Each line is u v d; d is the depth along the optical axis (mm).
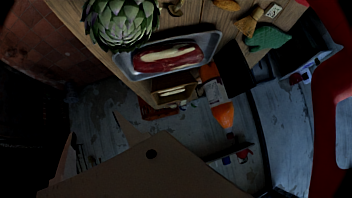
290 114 1716
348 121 713
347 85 79
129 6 117
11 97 687
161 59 400
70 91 1597
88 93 1883
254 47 503
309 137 1588
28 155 1061
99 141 1706
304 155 1517
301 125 1657
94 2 112
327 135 110
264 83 1852
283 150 1585
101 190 52
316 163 111
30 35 616
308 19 1077
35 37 677
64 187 51
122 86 1892
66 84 1611
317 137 127
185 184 51
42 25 631
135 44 185
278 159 1557
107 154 1661
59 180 62
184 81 593
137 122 1766
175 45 367
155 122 1761
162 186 52
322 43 993
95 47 303
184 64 457
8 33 378
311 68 1450
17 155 814
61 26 774
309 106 1646
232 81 476
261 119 1724
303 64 1214
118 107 1820
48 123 1292
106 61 380
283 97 1788
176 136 1713
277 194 1165
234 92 475
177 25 322
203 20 322
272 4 262
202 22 330
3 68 542
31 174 949
